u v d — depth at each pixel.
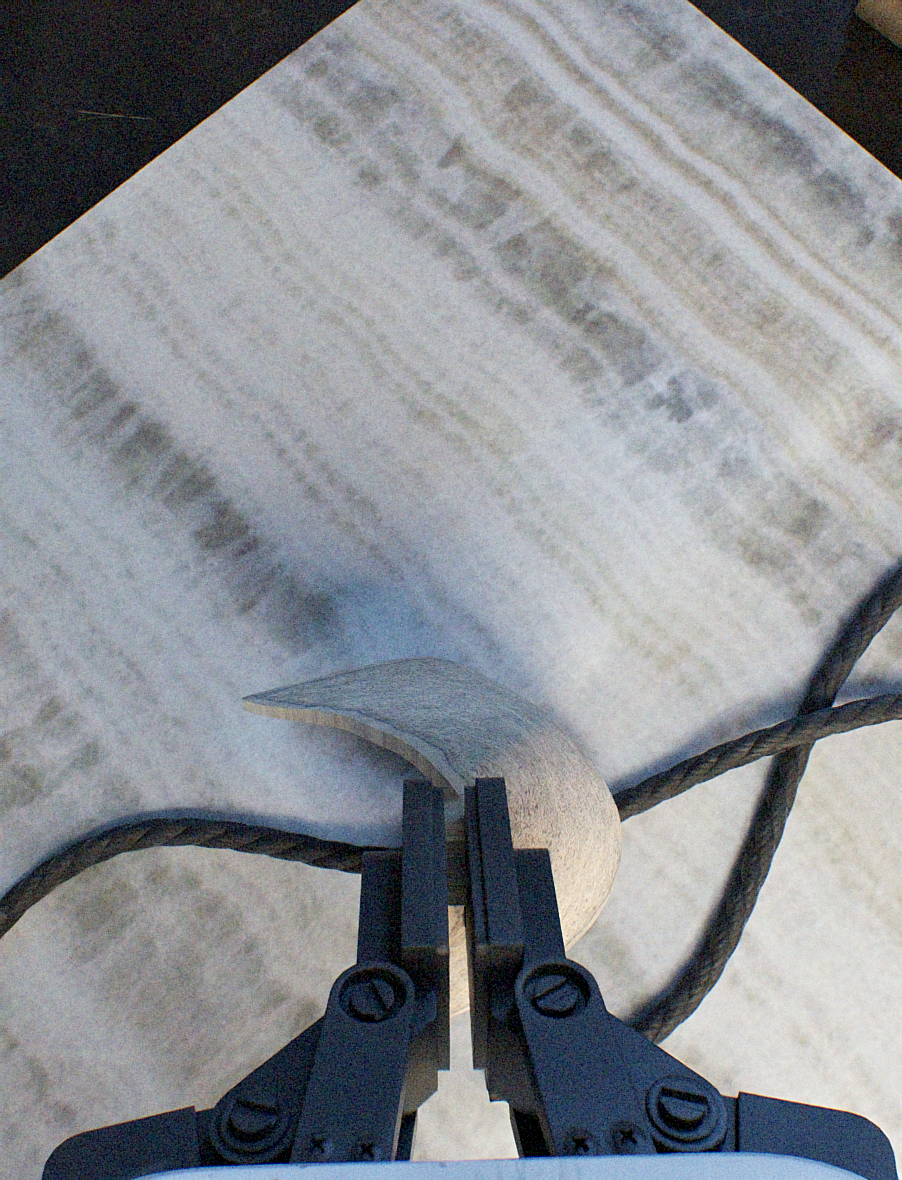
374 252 0.431
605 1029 0.139
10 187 1.431
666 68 0.454
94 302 0.424
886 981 0.360
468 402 0.414
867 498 0.405
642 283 0.428
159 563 0.397
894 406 0.415
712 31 0.460
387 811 0.374
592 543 0.400
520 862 0.175
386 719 0.247
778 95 0.451
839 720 0.364
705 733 0.382
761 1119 0.135
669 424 0.412
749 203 0.438
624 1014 0.357
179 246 0.431
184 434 0.410
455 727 0.239
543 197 0.438
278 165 0.441
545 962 0.149
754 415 0.413
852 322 0.424
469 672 0.352
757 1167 0.115
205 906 0.365
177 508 0.402
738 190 0.439
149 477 0.405
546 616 0.393
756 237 0.434
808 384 0.417
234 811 0.374
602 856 0.317
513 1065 0.148
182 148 0.443
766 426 0.412
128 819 0.373
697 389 0.416
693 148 0.444
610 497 0.404
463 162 0.442
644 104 0.450
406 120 0.447
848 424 0.413
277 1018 0.356
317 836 0.372
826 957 0.362
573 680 0.387
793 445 0.410
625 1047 0.143
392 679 0.329
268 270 0.428
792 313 0.425
